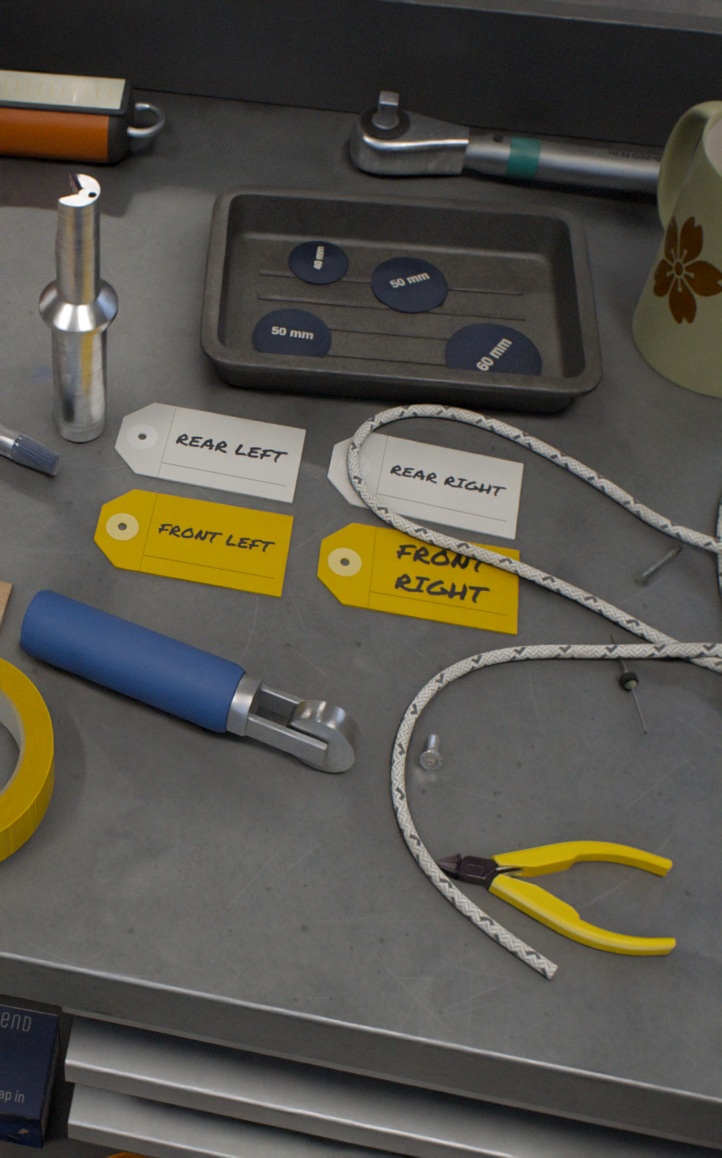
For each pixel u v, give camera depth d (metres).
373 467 0.781
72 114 0.916
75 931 0.630
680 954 0.617
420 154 0.906
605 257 0.877
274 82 0.962
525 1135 0.714
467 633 0.717
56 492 0.778
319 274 0.864
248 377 0.810
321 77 0.952
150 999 0.624
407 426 0.800
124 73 0.982
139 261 0.886
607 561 0.741
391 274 0.862
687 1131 0.607
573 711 0.689
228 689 0.660
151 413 0.809
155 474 0.782
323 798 0.665
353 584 0.735
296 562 0.746
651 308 0.808
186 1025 0.638
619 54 0.895
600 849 0.635
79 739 0.687
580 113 0.931
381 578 0.737
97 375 0.763
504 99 0.935
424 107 0.952
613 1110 0.607
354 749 0.649
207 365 0.832
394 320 0.845
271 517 0.763
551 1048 0.594
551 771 0.670
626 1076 0.587
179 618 0.727
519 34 0.900
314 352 0.826
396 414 0.797
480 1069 0.605
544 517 0.759
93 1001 0.640
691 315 0.779
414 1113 0.722
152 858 0.649
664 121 0.923
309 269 0.867
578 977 0.612
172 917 0.633
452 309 0.848
